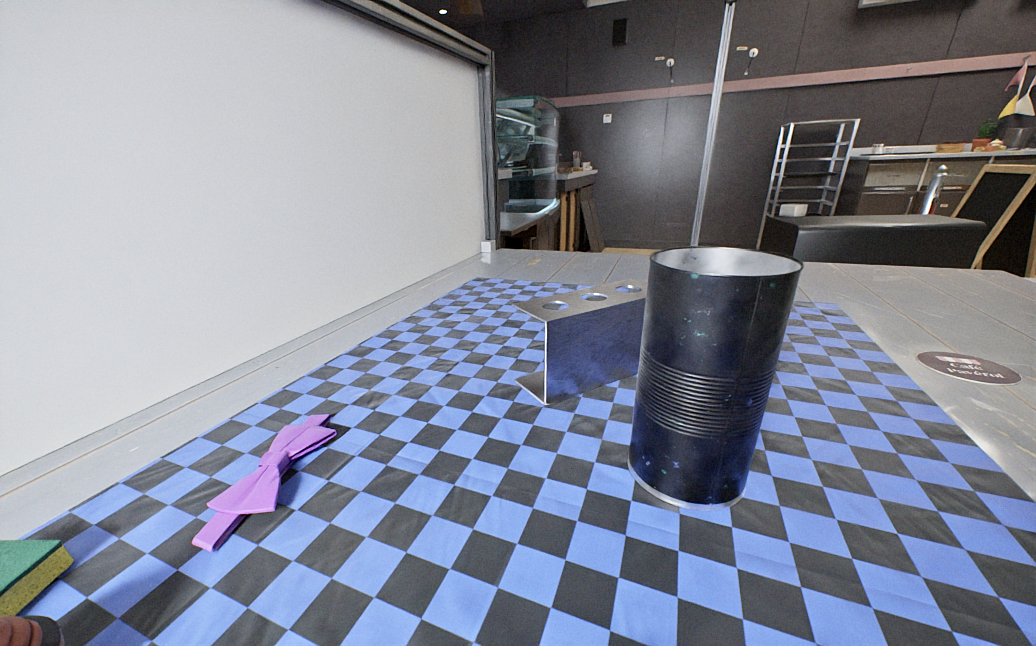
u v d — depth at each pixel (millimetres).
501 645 249
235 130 583
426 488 373
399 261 969
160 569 306
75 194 438
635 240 5153
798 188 4348
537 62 4814
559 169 3998
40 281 421
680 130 4544
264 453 429
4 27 379
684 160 4636
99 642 260
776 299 268
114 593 290
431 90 1003
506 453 414
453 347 660
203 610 276
